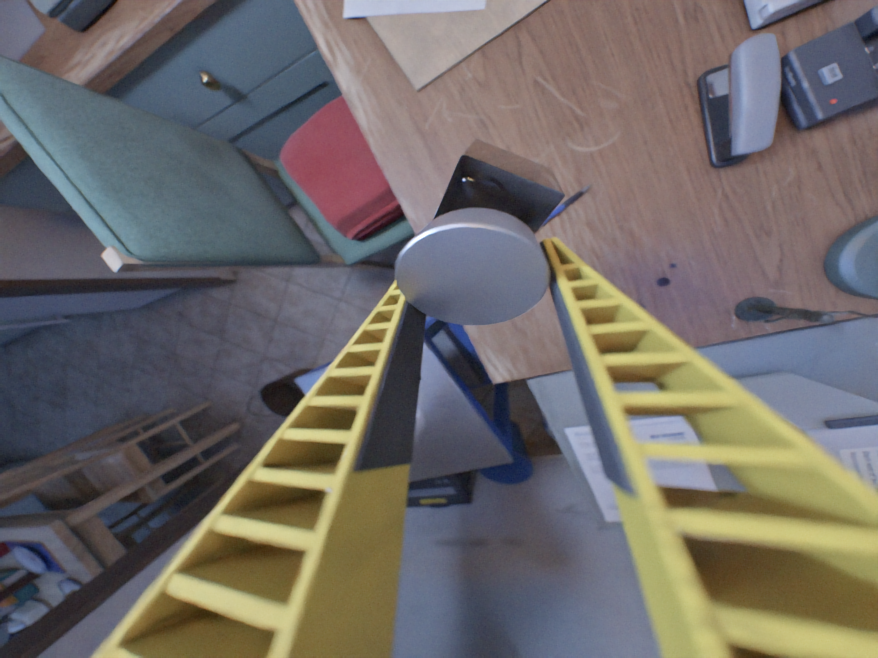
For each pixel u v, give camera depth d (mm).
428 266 63
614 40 321
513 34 340
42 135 334
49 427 2211
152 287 1135
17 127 324
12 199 709
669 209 354
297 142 593
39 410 2173
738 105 279
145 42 453
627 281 387
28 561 1080
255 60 543
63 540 1003
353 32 375
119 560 795
